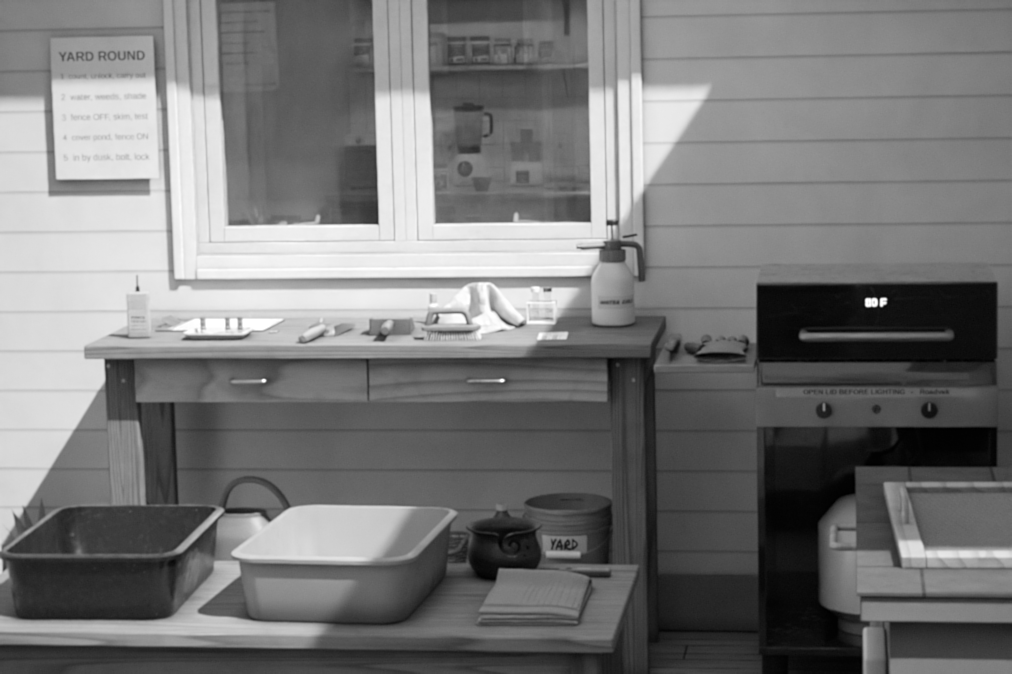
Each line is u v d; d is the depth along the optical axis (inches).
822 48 265.59
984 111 264.22
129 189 278.21
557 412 275.19
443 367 255.68
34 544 206.34
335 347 254.45
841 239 268.21
